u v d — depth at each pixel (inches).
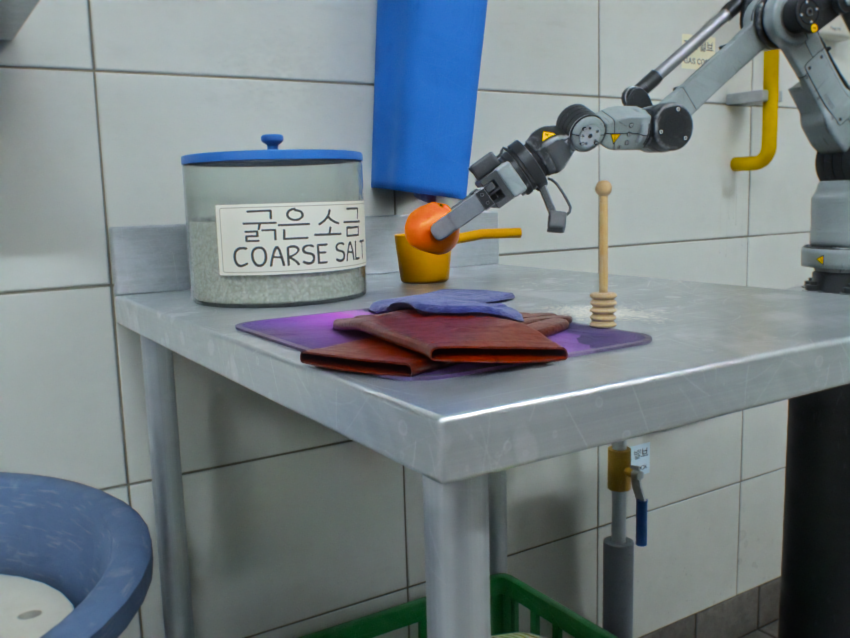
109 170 39.17
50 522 30.16
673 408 19.21
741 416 66.89
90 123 38.48
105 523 27.25
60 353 38.92
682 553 64.86
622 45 55.61
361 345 21.54
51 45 37.23
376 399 17.79
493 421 16.40
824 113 37.75
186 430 42.58
